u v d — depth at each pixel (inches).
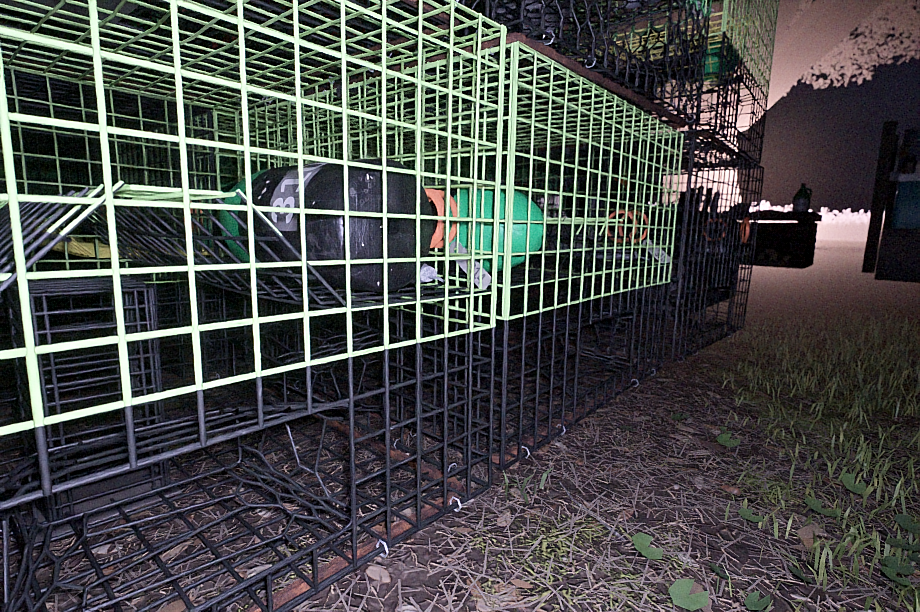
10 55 25.91
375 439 26.50
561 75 25.30
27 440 20.11
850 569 17.75
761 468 25.29
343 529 16.14
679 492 22.54
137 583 16.04
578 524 20.10
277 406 16.60
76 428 27.90
